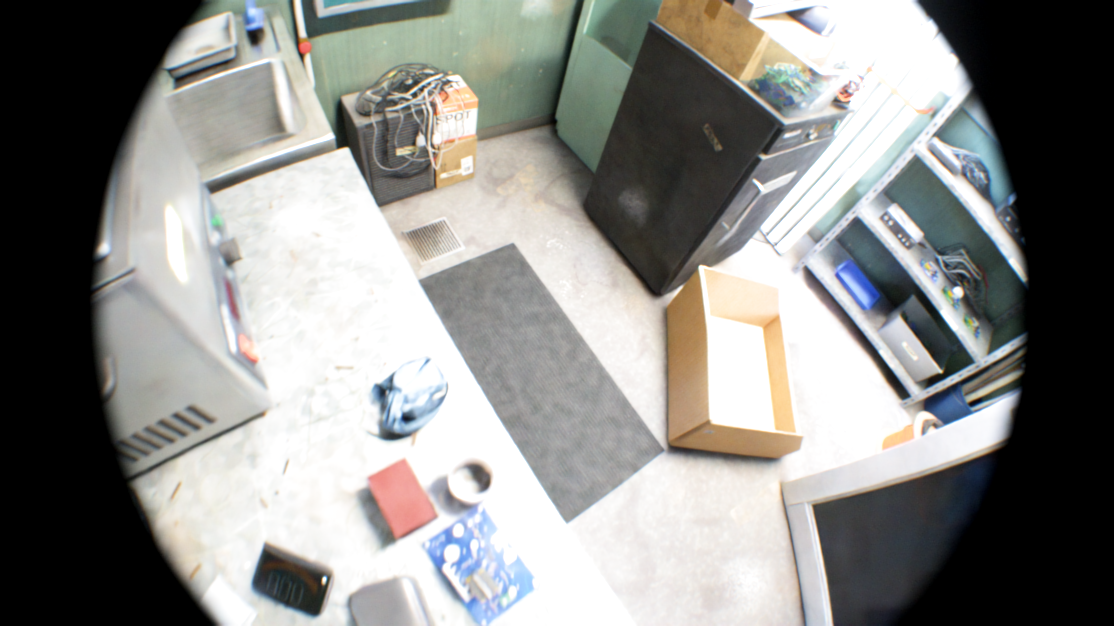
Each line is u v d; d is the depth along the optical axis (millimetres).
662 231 1553
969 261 1479
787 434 1226
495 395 1397
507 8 1519
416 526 396
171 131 364
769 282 1988
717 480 1400
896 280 1919
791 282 2029
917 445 894
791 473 1468
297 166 676
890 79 1408
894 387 1825
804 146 1225
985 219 1180
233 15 845
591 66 1753
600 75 1734
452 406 523
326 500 428
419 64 1412
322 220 627
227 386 365
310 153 702
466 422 517
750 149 1107
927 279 1515
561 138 2219
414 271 1587
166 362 284
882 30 1321
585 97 1878
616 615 428
